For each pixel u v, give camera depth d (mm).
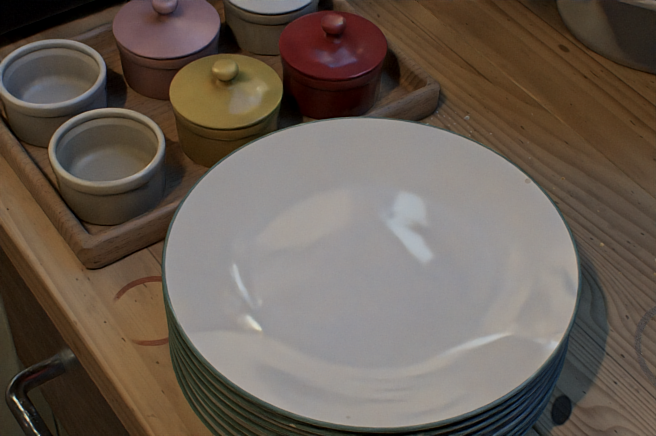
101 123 697
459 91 775
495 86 780
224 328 558
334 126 647
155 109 747
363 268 592
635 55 791
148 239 671
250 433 547
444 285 586
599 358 632
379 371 549
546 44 811
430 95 743
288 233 606
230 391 535
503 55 802
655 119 762
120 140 707
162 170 682
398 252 600
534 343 553
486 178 628
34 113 698
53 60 743
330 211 618
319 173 633
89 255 653
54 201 669
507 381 536
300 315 571
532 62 797
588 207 707
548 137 748
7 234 686
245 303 574
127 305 648
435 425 518
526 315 568
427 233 609
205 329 554
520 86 781
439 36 814
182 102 694
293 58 724
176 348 578
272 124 705
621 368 628
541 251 594
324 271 590
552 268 585
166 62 727
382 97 760
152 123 687
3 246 711
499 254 599
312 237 605
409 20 825
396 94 763
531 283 582
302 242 602
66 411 857
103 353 626
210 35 737
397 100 734
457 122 755
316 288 582
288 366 547
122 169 702
